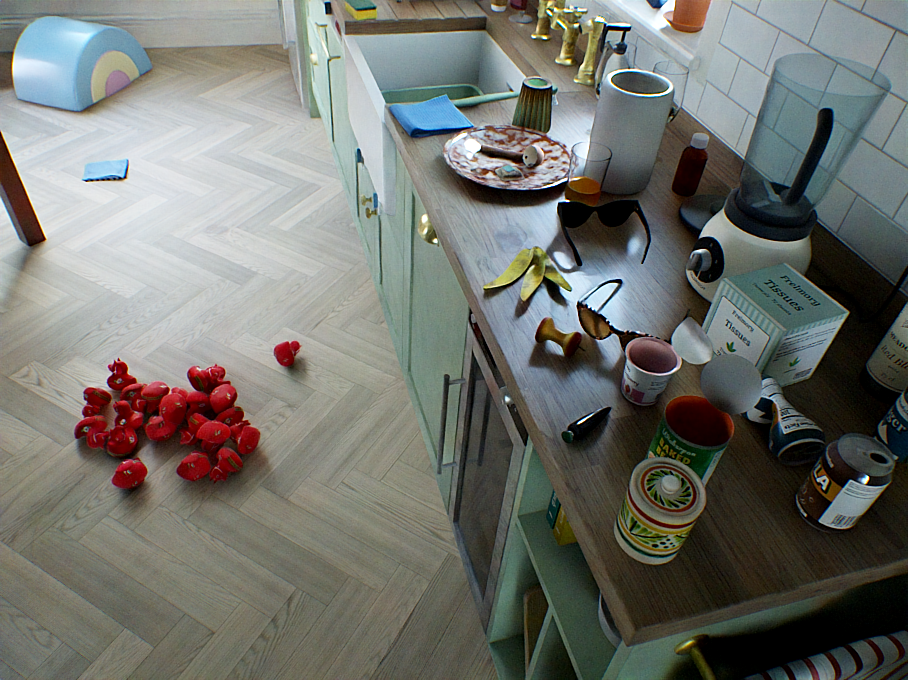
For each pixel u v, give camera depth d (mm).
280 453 1944
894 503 830
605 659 941
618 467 843
